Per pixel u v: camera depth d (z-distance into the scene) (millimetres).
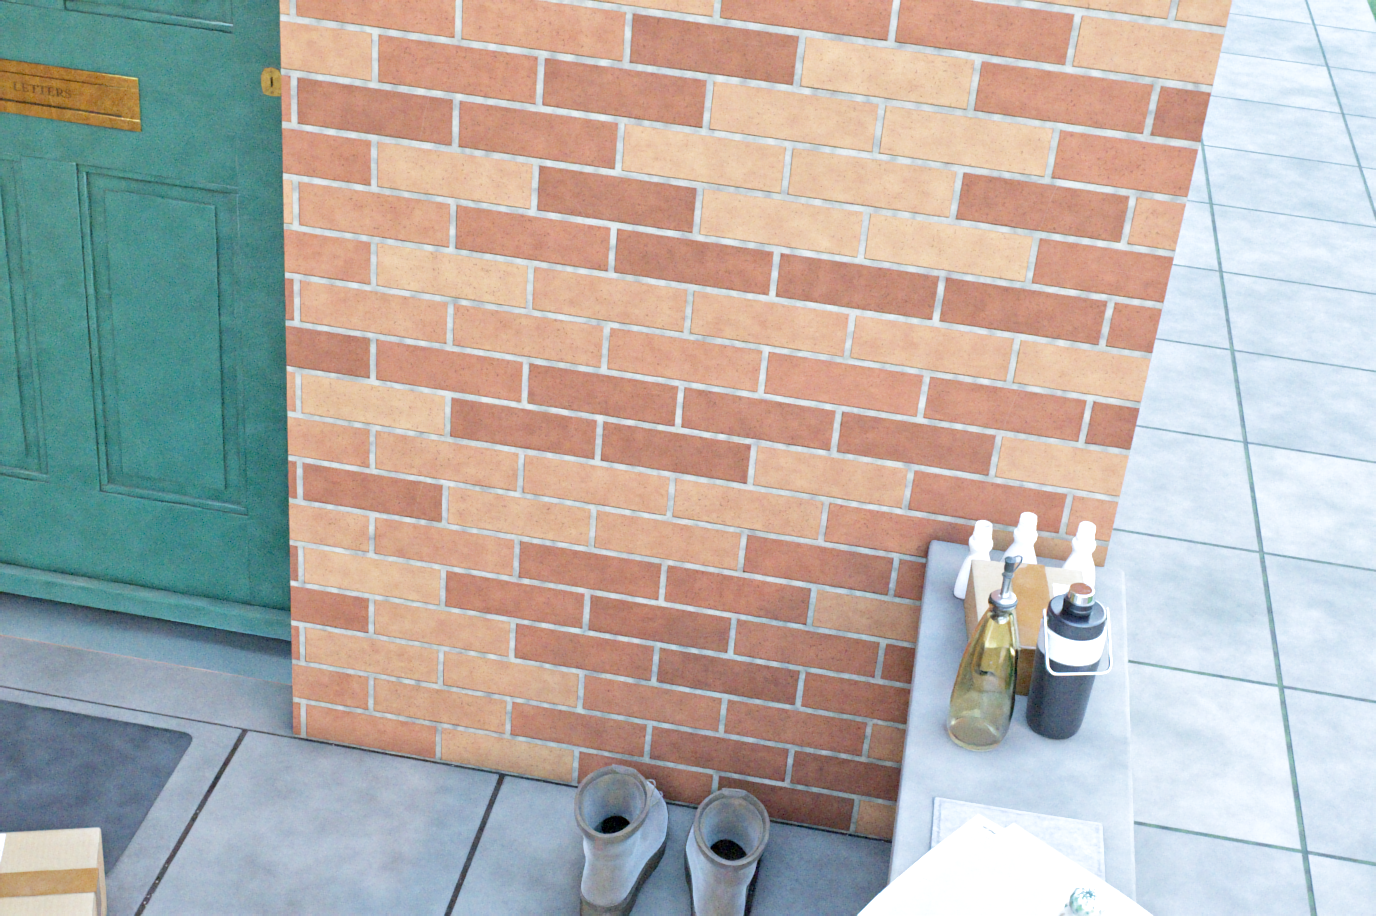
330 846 3097
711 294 2798
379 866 3069
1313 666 3741
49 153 3125
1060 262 2692
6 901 2730
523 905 3024
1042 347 2757
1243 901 3170
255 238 3140
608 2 2617
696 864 2999
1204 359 4798
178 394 3311
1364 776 3470
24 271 3241
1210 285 5166
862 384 2829
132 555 3484
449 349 2909
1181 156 2594
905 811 2402
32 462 3434
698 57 2633
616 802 3002
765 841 2891
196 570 3477
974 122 2616
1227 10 2494
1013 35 2552
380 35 2690
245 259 3161
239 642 3505
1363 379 4780
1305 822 3350
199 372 3284
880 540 2949
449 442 2987
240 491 3385
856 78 2613
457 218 2804
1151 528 4113
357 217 2828
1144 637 3775
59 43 3030
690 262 2779
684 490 2962
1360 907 3181
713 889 2917
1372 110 6431
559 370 2897
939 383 2809
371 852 3094
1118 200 2636
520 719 3221
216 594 3496
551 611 3107
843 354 2811
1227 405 4606
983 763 2493
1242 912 3148
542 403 2928
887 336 2786
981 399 2810
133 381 3313
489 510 3034
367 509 3069
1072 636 2459
